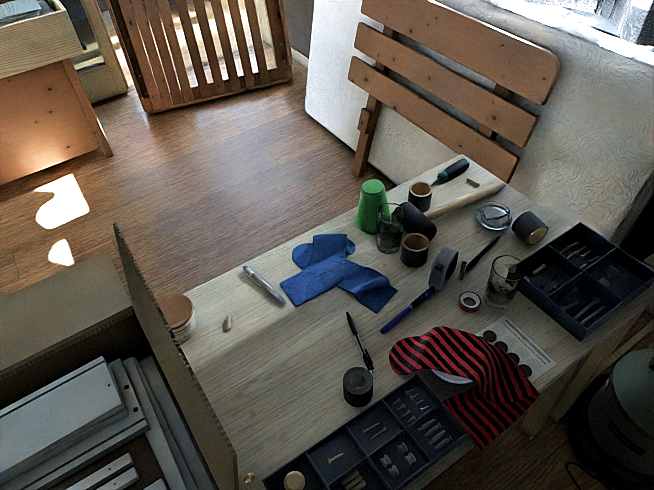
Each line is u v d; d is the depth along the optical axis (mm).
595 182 1465
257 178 2411
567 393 1398
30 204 2363
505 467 1426
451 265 939
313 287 988
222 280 1016
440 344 826
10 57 1977
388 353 879
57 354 766
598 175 1450
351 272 1010
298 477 710
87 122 2425
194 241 2132
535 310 926
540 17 1484
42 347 761
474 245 1048
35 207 2345
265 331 924
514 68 1513
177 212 2268
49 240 2182
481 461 1441
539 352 863
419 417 771
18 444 670
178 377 596
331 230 1101
